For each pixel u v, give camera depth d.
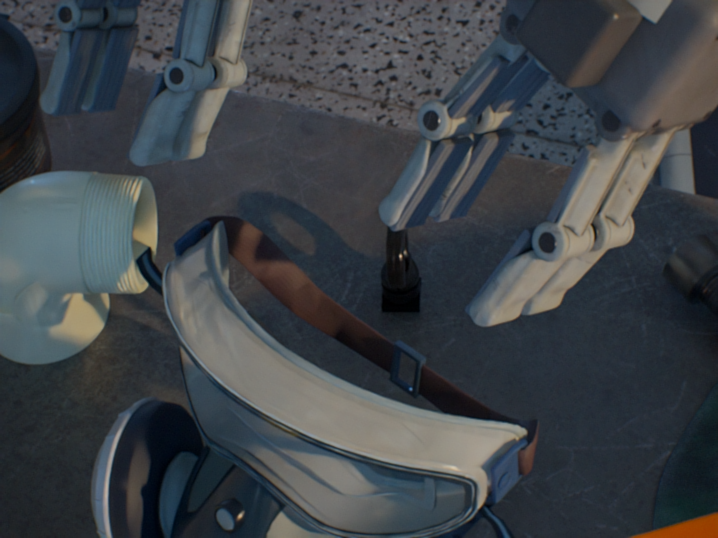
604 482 1.001
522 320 1.066
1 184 1.107
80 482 1.025
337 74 2.352
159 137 1.003
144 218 1.056
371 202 1.123
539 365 1.047
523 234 0.809
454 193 0.865
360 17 2.406
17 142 1.099
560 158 2.247
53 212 1.009
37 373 1.069
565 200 0.795
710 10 0.744
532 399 1.035
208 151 1.156
